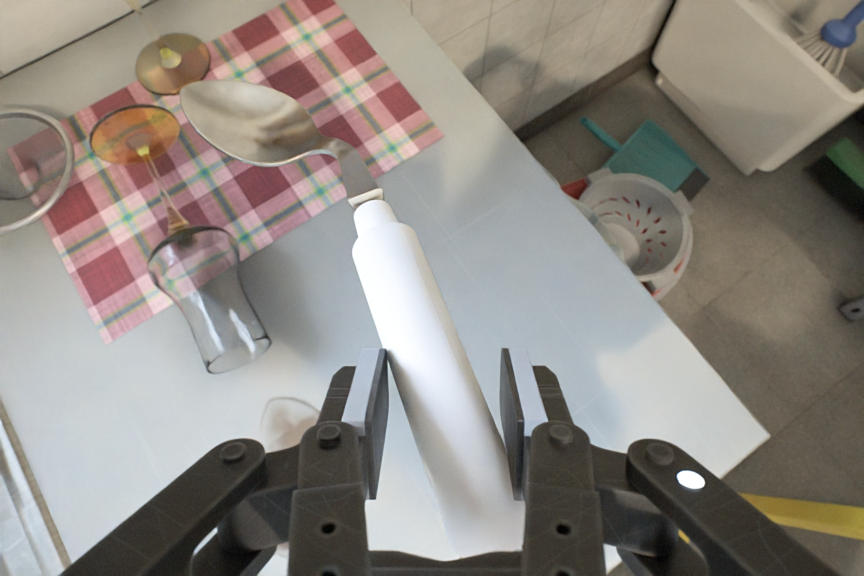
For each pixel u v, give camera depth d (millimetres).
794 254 1379
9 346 442
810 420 1253
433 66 526
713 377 433
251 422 423
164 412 426
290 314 450
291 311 451
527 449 122
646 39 1405
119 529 96
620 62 1427
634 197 1162
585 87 1421
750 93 1228
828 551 1169
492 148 497
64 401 428
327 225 474
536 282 458
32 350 441
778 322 1324
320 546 86
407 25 541
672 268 1061
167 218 476
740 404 427
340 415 135
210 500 102
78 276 459
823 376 1284
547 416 133
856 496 1203
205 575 110
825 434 1243
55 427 422
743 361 1295
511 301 453
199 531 98
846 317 1324
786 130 1203
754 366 1291
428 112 509
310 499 95
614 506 111
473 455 140
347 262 464
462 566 90
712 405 426
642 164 1454
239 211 477
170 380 433
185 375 434
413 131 502
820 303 1339
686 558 112
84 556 91
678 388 430
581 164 1459
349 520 90
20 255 467
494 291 456
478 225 474
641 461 110
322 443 117
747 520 96
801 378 1282
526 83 1203
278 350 441
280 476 115
